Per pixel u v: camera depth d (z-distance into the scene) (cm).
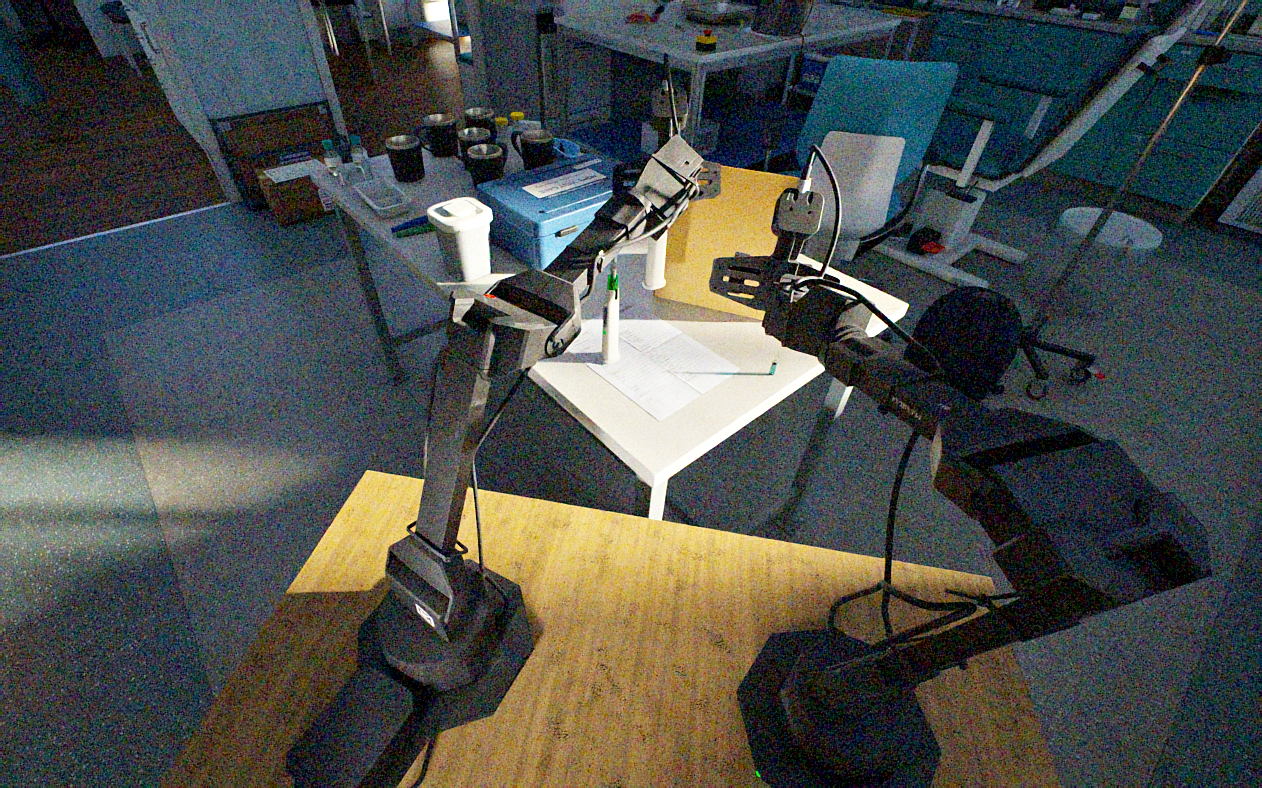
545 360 103.7
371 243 300.5
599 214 61.1
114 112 453.3
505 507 84.3
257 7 293.9
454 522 56.4
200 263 282.5
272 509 174.6
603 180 134.1
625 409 94.5
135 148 396.2
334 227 313.3
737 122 385.7
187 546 164.6
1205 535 29.9
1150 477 189.8
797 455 194.5
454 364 50.8
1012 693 66.0
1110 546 29.1
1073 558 28.6
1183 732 132.6
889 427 205.3
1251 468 193.5
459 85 527.4
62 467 185.4
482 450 193.9
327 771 54.6
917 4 409.2
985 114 231.9
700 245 108.6
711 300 115.7
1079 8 342.0
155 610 150.3
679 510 156.2
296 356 229.7
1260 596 158.5
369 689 60.1
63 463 186.7
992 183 250.0
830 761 55.9
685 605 73.4
